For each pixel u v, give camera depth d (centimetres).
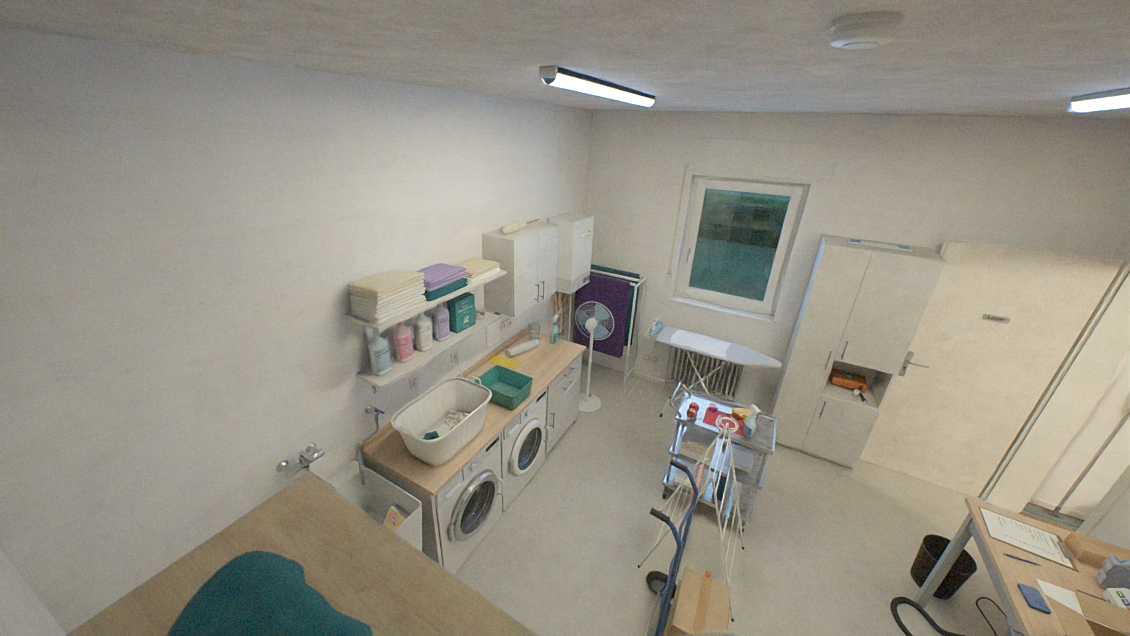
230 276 165.9
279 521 79.4
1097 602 160.3
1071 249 275.5
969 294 295.6
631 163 409.1
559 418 360.9
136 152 133.7
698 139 369.9
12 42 107.9
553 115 350.0
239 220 164.2
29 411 125.7
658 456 368.4
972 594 262.8
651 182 405.2
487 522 286.4
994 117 273.7
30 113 113.2
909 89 160.6
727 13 72.9
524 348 353.5
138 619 62.7
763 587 263.3
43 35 112.1
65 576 141.5
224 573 57.8
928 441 339.8
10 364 120.3
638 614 246.0
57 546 138.1
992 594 263.1
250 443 188.1
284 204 177.7
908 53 98.0
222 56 144.4
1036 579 185.2
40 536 133.9
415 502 218.1
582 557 278.1
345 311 216.3
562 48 109.9
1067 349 278.6
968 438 324.7
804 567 276.6
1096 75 113.3
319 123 182.8
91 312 133.0
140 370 147.4
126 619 62.6
